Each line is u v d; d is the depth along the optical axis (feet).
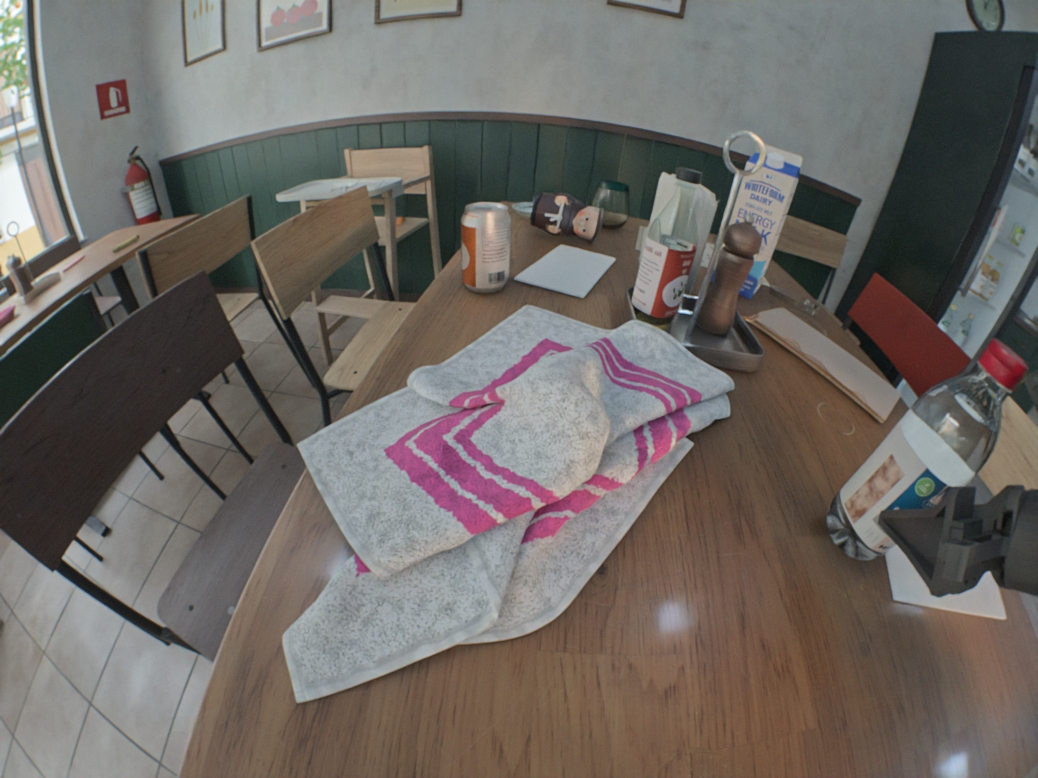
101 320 1.385
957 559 0.335
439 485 0.785
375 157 4.087
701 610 0.691
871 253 4.505
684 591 0.724
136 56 2.430
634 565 0.766
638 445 0.950
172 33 2.496
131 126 3.099
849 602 0.689
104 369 0.922
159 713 1.397
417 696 0.518
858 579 0.736
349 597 0.598
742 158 4.158
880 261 4.316
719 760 0.455
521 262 1.954
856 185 4.077
